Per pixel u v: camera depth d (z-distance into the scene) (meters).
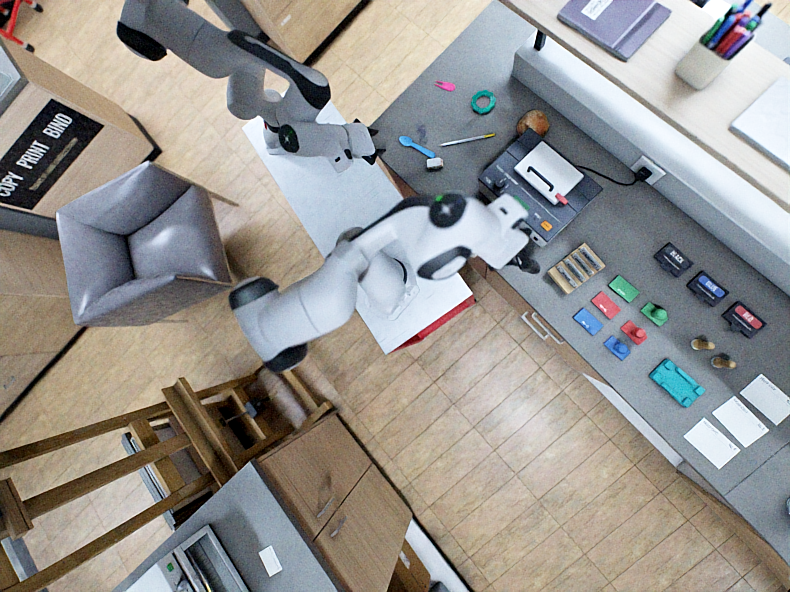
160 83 2.834
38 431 2.725
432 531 1.975
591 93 1.063
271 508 1.272
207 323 2.474
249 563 1.267
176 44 0.787
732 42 0.652
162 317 2.154
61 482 2.618
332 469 1.679
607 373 1.070
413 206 0.681
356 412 2.155
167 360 2.518
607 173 1.134
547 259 1.149
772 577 1.591
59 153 2.242
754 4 1.086
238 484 1.312
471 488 1.953
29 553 2.618
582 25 0.837
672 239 1.069
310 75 0.849
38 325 2.345
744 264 1.017
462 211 0.574
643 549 1.733
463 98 1.277
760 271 0.998
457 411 2.019
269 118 1.279
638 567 1.729
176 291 1.836
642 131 1.017
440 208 0.594
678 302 1.046
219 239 2.150
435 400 2.054
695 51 0.713
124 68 2.948
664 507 1.732
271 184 2.478
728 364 0.943
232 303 0.721
